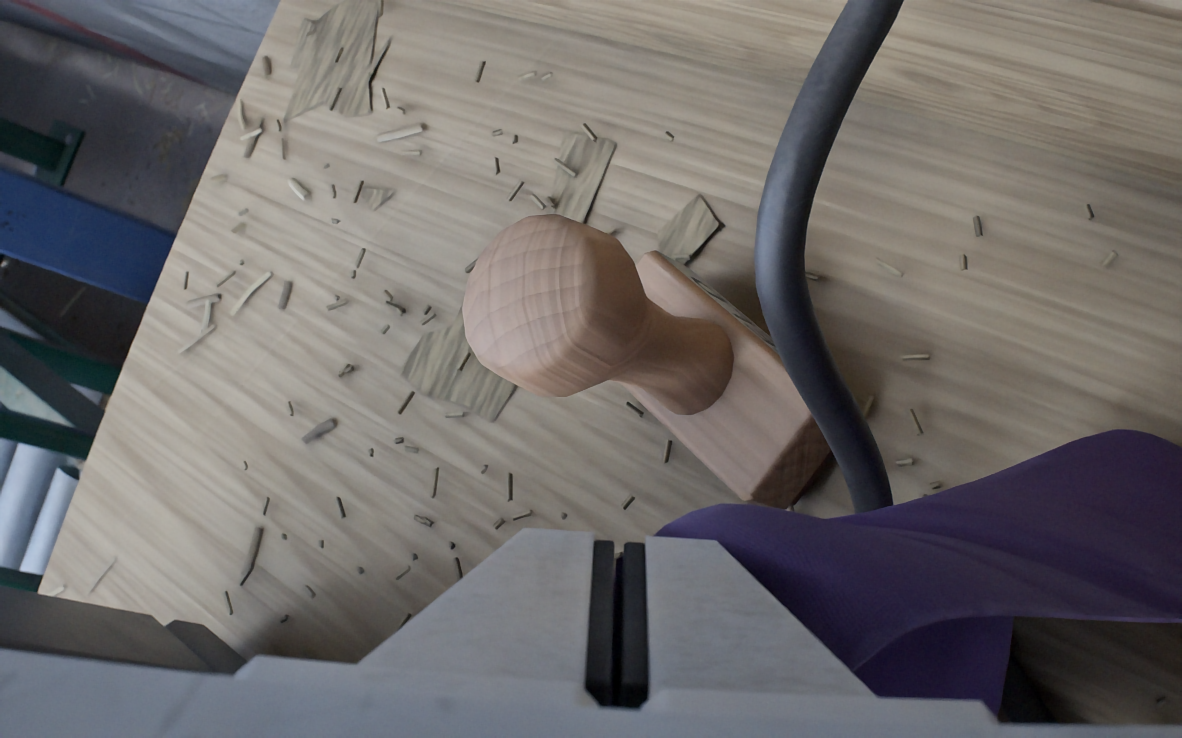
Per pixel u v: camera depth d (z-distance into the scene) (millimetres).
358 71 430
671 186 347
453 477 366
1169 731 80
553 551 137
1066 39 214
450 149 397
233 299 440
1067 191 284
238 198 452
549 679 108
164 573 429
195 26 1288
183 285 452
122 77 2254
